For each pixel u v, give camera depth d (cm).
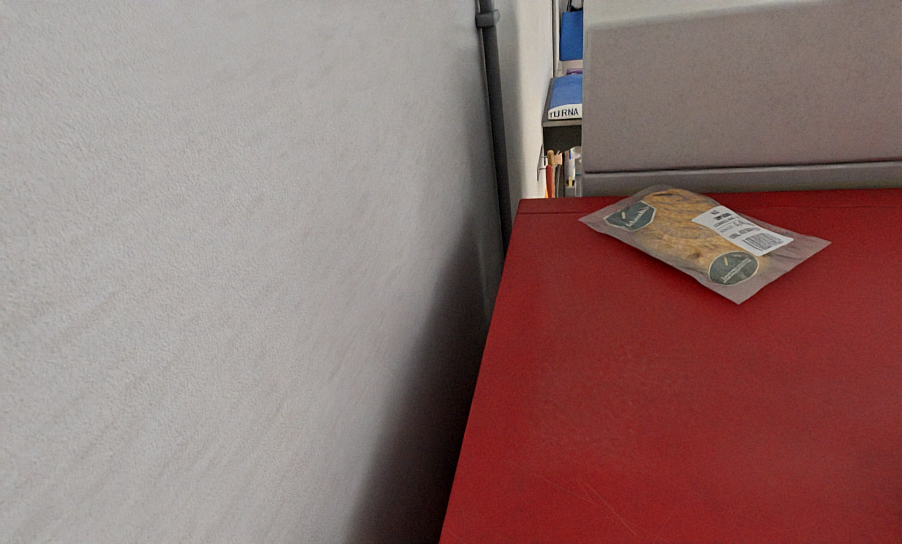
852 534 24.3
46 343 12.8
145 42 15.6
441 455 50.5
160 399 16.3
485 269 73.0
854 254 42.5
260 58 21.2
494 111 71.7
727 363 34.4
